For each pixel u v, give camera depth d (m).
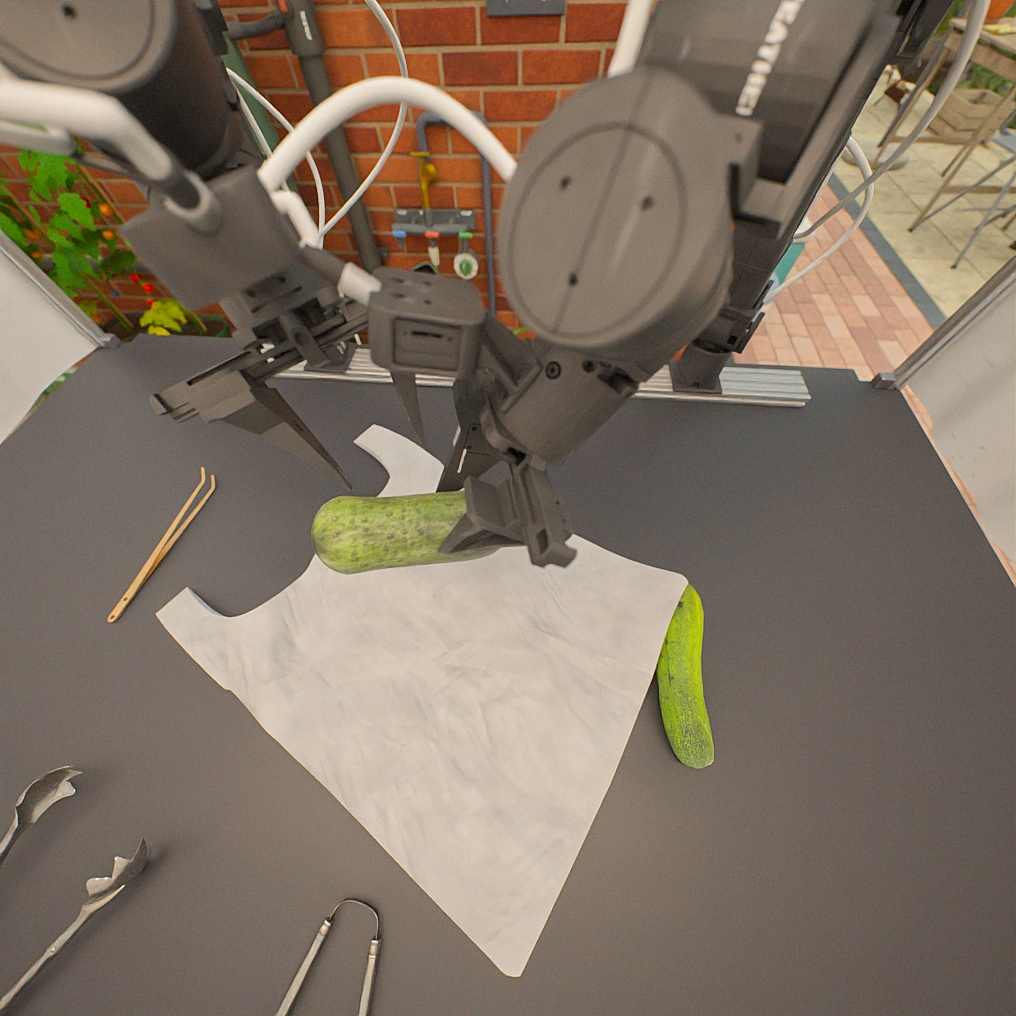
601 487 0.517
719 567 0.454
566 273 0.110
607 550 0.469
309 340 0.204
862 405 0.576
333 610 0.434
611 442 0.556
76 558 0.488
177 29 0.117
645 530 0.482
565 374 0.176
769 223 0.140
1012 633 0.406
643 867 0.322
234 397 0.196
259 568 0.472
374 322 0.148
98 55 0.113
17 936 0.313
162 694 0.402
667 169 0.092
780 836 0.329
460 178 1.301
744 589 0.439
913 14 0.228
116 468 0.561
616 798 0.346
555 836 0.331
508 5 0.976
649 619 0.395
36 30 0.108
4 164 1.428
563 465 0.538
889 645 0.404
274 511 0.514
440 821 0.337
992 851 0.320
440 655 0.410
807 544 0.465
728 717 0.375
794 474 0.517
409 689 0.393
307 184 1.369
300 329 0.197
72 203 1.087
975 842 0.323
